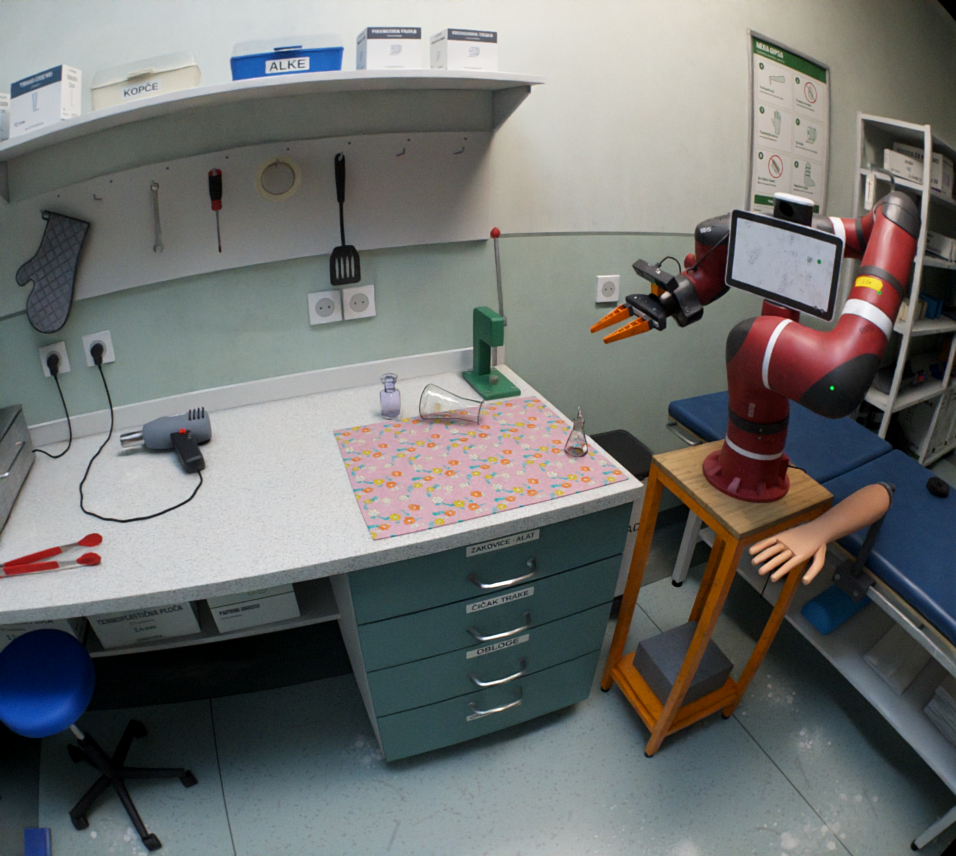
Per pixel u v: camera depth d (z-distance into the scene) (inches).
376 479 45.60
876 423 96.67
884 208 31.69
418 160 53.09
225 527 39.85
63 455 48.33
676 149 62.88
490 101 53.11
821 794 45.44
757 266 38.80
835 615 56.53
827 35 61.36
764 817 44.89
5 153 31.61
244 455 48.98
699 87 59.73
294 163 47.31
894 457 60.38
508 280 63.33
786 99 64.39
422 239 57.10
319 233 53.02
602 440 73.14
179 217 46.93
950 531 45.83
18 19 29.06
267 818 47.54
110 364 50.71
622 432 75.03
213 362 55.23
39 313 43.03
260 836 45.31
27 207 39.40
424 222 56.34
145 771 46.49
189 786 48.82
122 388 52.30
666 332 74.81
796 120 66.63
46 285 42.28
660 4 52.62
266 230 50.90
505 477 45.88
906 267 30.54
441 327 63.02
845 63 64.94
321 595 62.68
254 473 46.43
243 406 57.72
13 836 34.43
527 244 62.14
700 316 45.61
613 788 51.95
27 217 39.84
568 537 45.51
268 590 56.42
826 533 36.60
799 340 34.00
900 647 51.62
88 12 32.89
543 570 46.21
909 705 44.15
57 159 39.24
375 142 50.74
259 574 35.69
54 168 39.51
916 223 30.53
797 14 58.12
